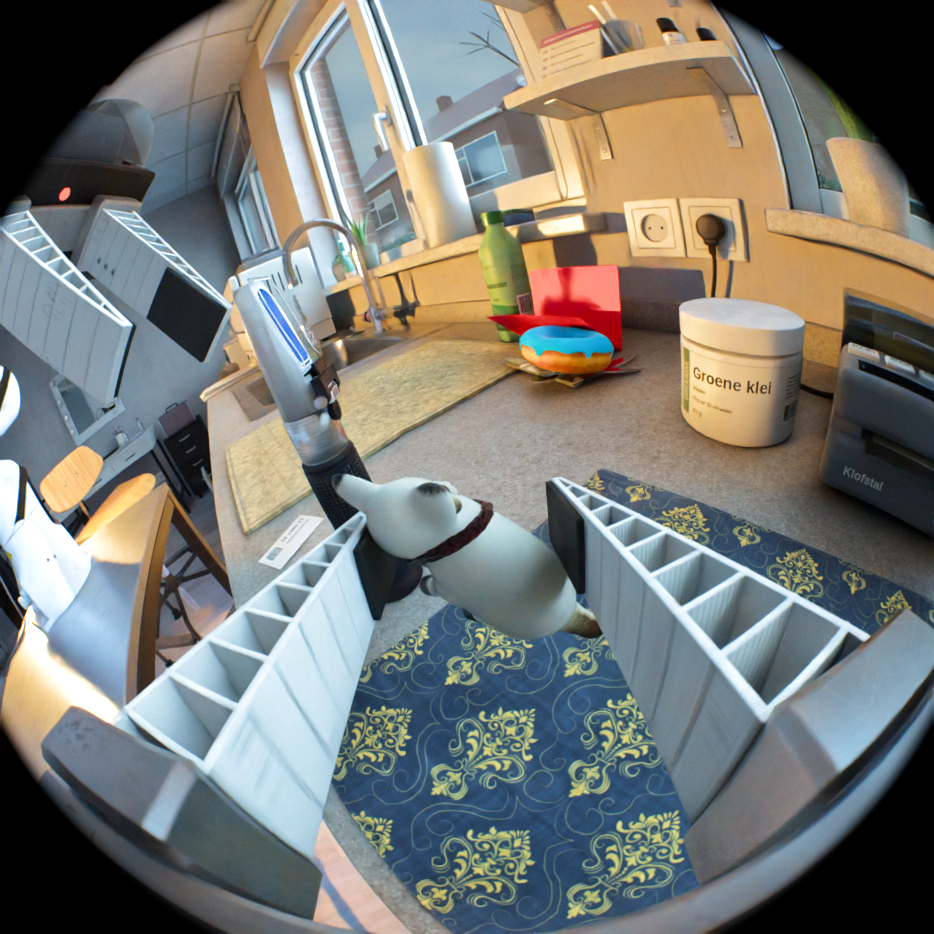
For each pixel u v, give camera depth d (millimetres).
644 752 98
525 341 350
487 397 393
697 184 302
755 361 181
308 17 456
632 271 457
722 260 343
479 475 276
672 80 183
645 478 225
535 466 267
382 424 393
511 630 98
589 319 440
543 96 265
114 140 50
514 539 89
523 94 274
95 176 54
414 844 86
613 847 70
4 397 212
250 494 341
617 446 262
